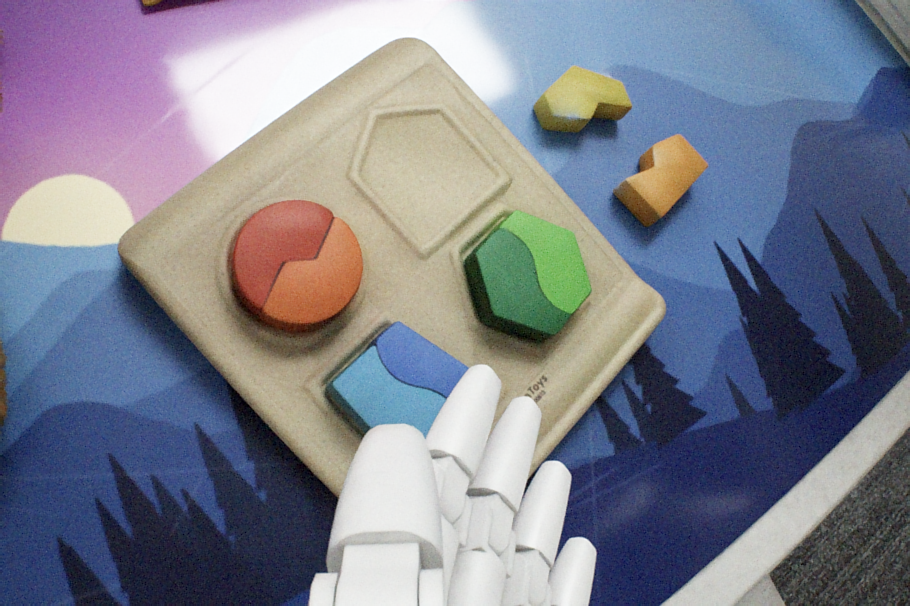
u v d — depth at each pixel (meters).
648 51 0.407
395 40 0.339
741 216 0.395
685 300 0.368
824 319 0.396
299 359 0.284
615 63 0.396
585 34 0.395
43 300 0.272
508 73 0.371
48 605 0.243
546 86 0.376
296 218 0.280
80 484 0.259
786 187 0.414
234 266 0.268
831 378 0.387
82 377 0.270
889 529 1.298
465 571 0.157
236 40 0.328
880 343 0.407
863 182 0.440
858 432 0.388
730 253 0.386
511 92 0.368
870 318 0.410
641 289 0.345
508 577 0.166
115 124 0.300
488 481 0.175
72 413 0.265
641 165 0.375
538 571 0.179
